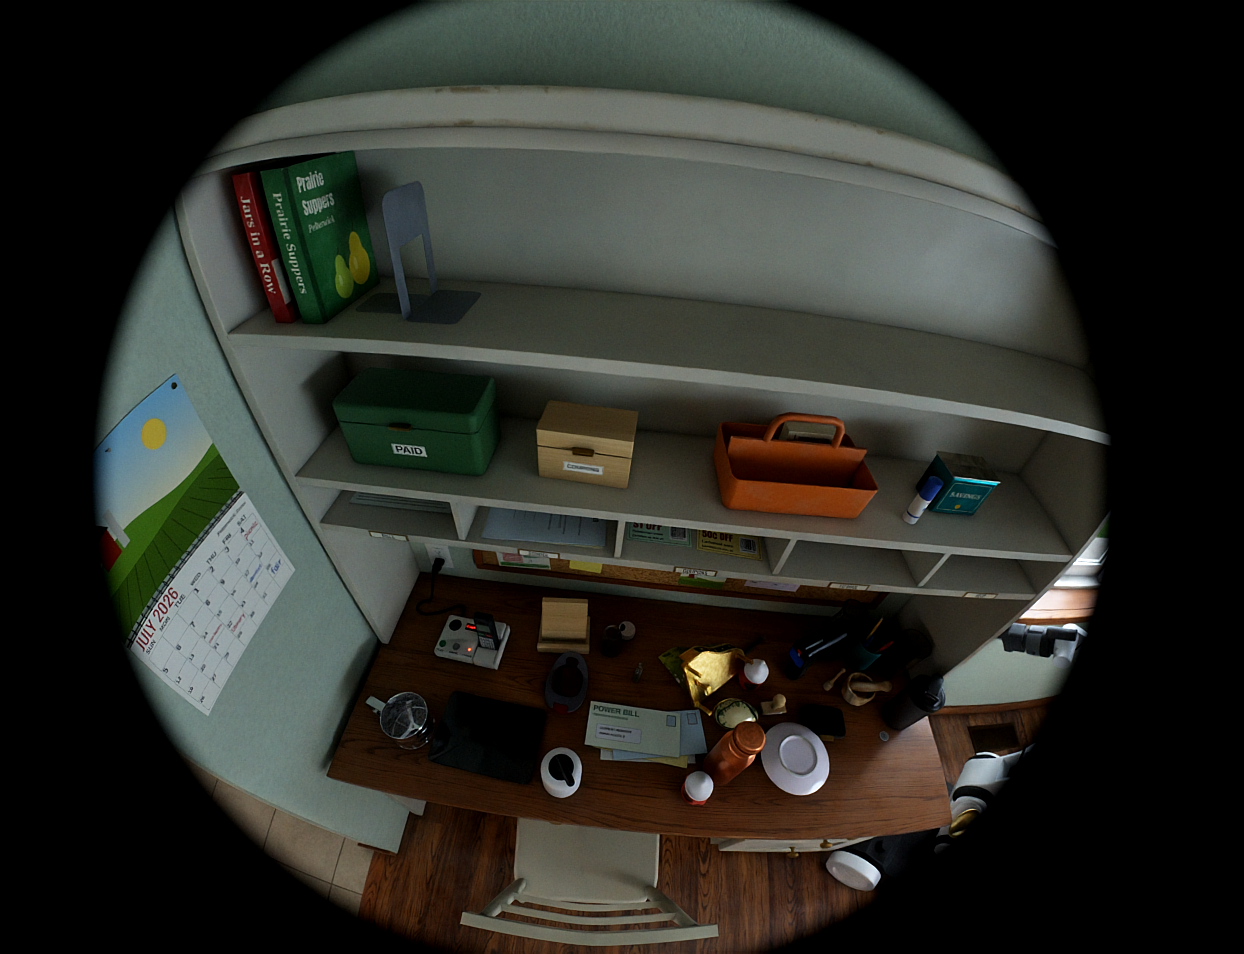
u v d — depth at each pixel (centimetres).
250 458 68.6
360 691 110.2
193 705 56.4
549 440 72.4
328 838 133.8
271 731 75.8
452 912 122.1
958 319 68.3
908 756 99.8
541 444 73.2
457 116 36.6
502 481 76.8
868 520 74.7
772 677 115.8
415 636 118.8
